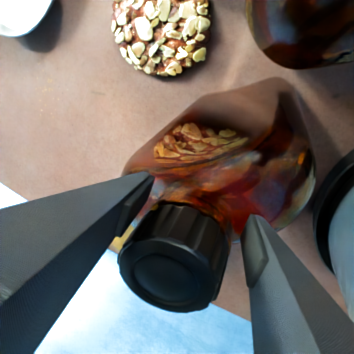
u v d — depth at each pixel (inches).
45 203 2.08
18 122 14.13
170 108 11.30
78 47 11.35
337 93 9.15
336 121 9.55
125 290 14.32
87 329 11.96
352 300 7.15
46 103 13.05
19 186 16.22
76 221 2.01
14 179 16.11
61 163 14.33
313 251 12.01
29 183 15.80
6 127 14.57
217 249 3.30
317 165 10.42
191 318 14.27
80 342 11.38
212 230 3.37
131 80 11.29
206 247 3.11
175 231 3.11
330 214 9.97
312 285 2.36
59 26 11.19
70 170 14.33
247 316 14.96
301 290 2.19
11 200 16.14
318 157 10.29
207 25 9.04
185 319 14.11
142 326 13.03
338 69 8.82
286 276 2.37
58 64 11.97
